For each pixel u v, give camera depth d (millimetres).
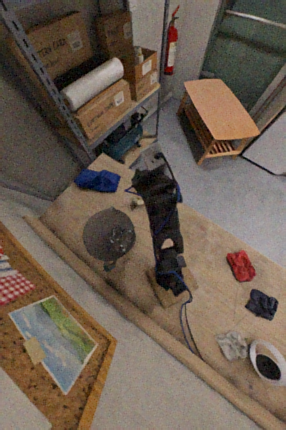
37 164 1029
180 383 270
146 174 251
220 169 1632
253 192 1521
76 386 150
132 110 1007
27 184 1050
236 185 1554
